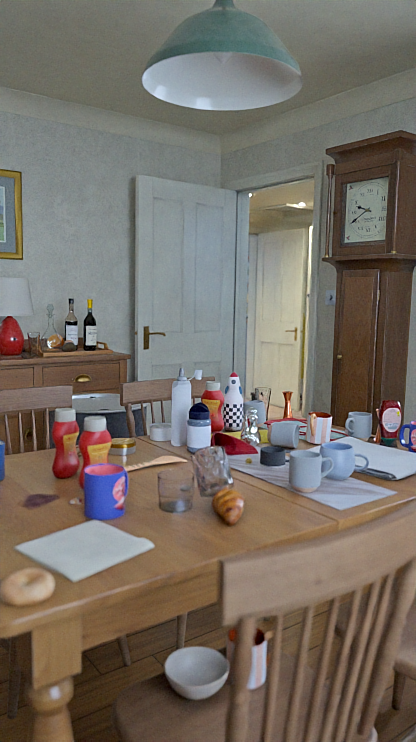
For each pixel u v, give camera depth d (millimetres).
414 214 2886
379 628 986
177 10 2296
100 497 1268
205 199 3936
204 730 1079
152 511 1332
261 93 1685
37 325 3553
